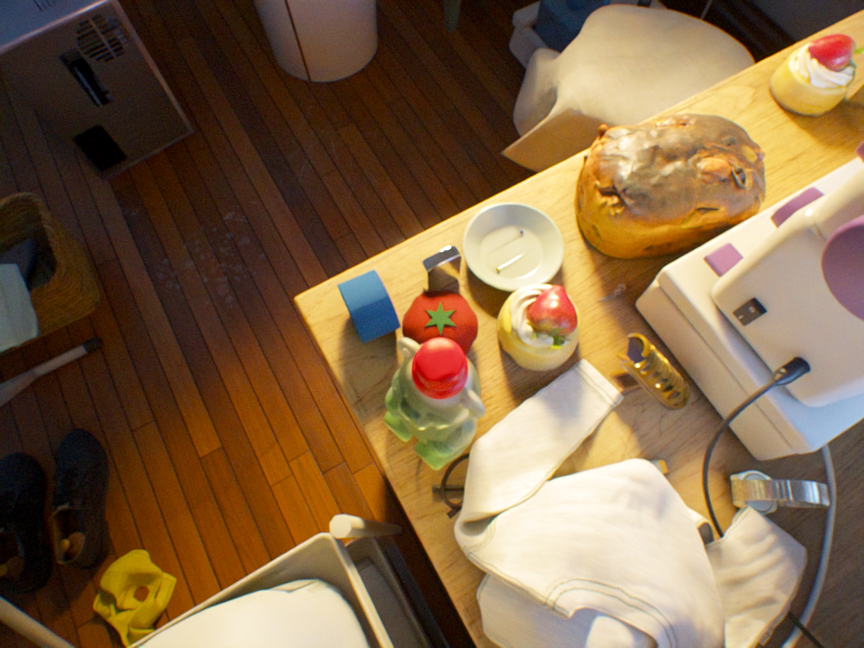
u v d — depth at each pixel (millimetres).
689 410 504
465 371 352
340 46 1531
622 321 537
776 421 428
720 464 486
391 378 517
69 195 1495
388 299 485
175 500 1196
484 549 382
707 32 1050
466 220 581
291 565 462
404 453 491
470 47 1688
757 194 501
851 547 460
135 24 1735
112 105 1342
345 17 1458
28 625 933
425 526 468
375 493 1198
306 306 546
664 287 475
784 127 624
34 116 1599
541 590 345
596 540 369
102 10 1166
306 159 1534
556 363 506
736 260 443
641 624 348
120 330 1347
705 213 489
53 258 1399
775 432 437
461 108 1598
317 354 1319
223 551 1157
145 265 1414
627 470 420
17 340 797
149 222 1461
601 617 353
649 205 484
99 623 1108
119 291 1386
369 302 482
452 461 488
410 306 512
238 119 1589
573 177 601
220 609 268
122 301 1375
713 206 487
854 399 421
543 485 459
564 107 1028
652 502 414
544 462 469
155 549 1159
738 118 630
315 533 1169
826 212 319
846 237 288
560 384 507
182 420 1262
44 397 1284
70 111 1288
